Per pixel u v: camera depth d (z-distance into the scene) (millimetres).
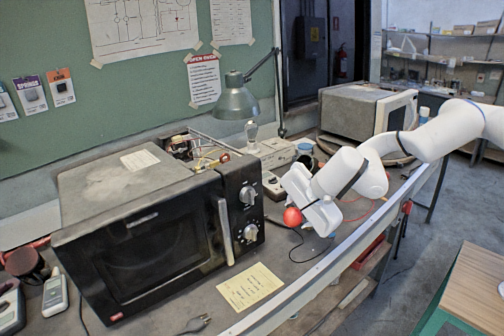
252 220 685
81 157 863
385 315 1351
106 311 480
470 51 2826
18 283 585
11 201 728
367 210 874
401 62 3665
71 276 410
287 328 914
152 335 505
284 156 1190
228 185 593
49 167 790
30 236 755
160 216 505
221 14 1010
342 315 1241
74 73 741
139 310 538
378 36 1867
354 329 1305
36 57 648
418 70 3493
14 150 684
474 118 436
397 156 1126
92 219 440
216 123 1207
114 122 894
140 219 477
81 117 807
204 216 578
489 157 2756
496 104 2796
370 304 1441
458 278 658
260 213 696
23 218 726
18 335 488
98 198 533
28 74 648
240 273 674
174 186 536
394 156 1128
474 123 437
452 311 572
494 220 1935
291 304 659
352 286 1063
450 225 1965
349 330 1304
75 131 807
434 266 1613
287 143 1216
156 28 868
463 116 449
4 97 622
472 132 446
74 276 414
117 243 459
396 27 3399
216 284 644
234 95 775
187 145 918
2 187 700
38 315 528
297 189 705
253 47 1172
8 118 646
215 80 1109
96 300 457
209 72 1077
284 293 608
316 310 976
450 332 1182
